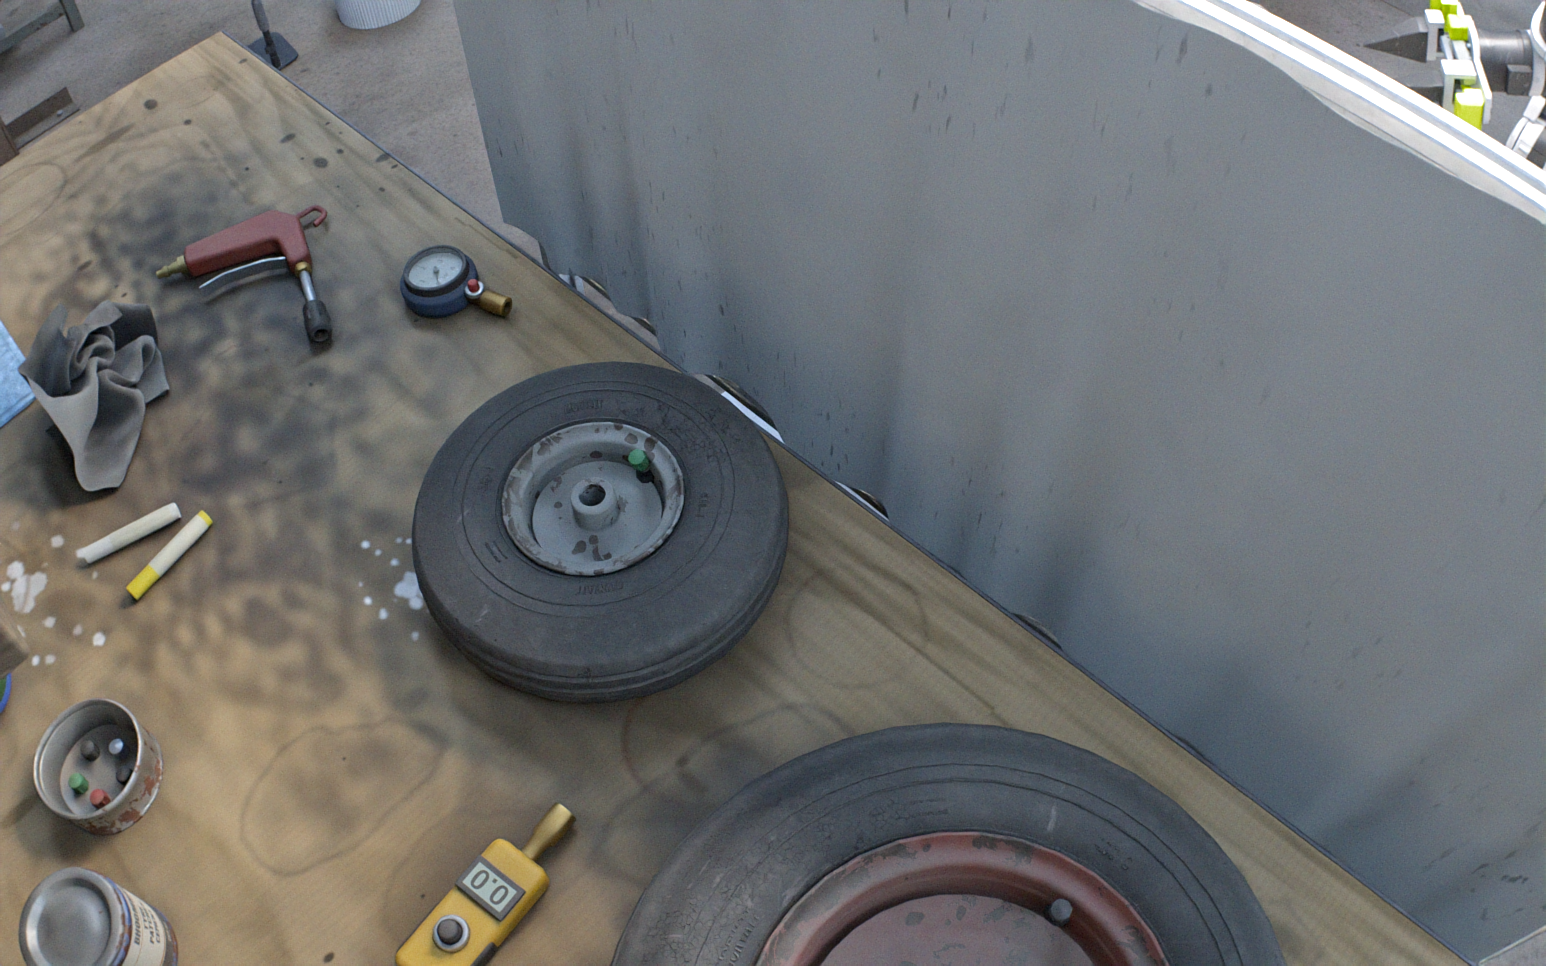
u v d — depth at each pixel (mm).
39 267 1016
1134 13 503
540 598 709
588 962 646
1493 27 2907
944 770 622
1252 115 497
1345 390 543
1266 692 750
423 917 660
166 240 1028
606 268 1113
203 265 986
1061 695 747
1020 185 636
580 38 880
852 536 823
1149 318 634
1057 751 640
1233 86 496
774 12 702
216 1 2971
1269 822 689
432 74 2668
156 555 799
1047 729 733
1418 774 678
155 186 1081
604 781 715
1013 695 748
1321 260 504
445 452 786
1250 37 486
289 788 708
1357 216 475
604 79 902
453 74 2664
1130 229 596
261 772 714
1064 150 598
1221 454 629
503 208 1203
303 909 659
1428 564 568
